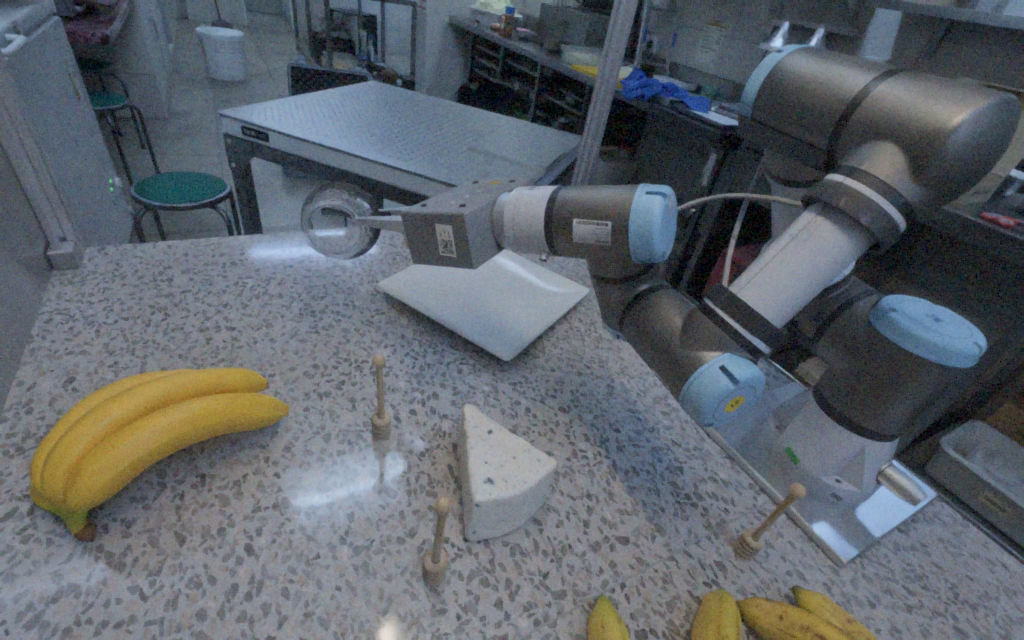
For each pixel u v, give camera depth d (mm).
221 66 4247
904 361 429
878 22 1891
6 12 1339
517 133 1610
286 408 471
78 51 2945
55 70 1541
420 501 445
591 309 756
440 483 464
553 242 402
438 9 3787
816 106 346
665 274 2534
